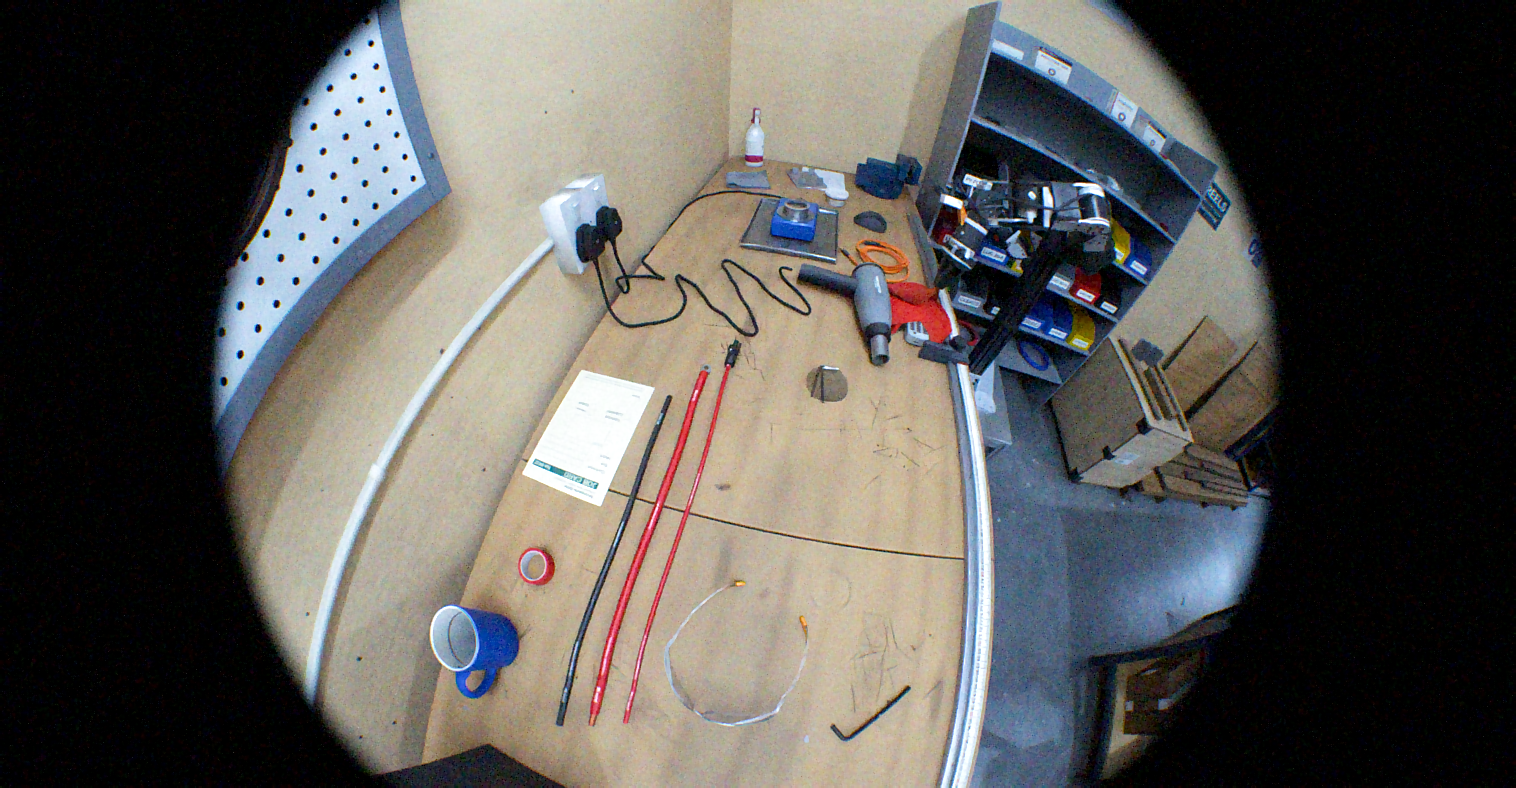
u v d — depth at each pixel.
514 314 0.441
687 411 0.526
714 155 1.134
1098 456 1.191
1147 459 1.045
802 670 0.334
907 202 1.090
